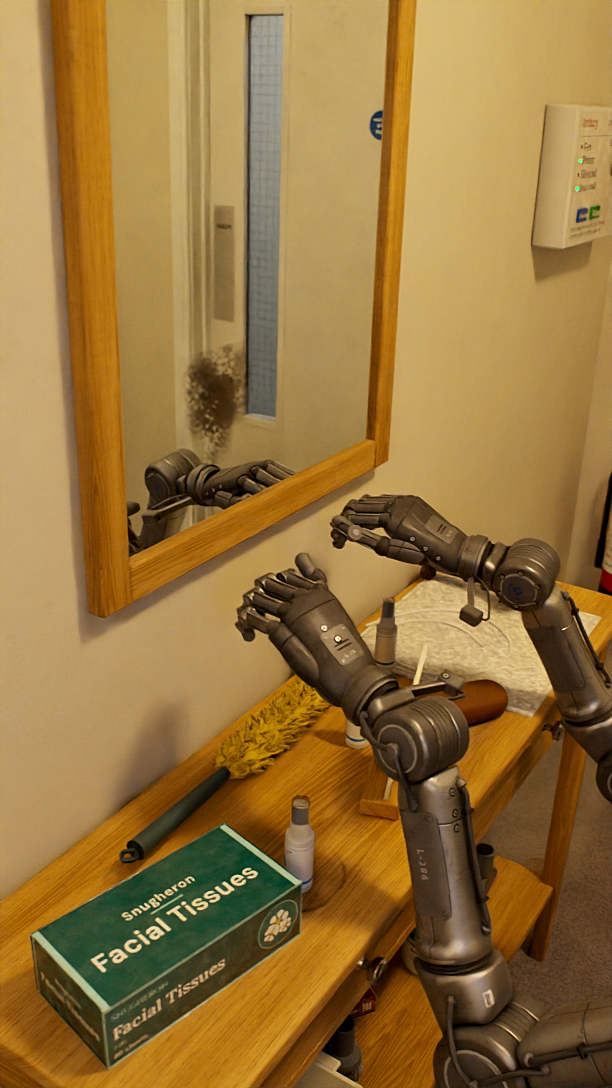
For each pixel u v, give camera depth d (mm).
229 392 1159
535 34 1661
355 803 1200
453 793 969
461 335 1706
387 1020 1626
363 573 1614
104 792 1176
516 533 2214
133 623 1144
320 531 1460
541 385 2113
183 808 1129
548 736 1537
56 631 1038
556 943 2043
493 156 1639
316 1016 1014
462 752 990
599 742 1355
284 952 987
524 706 1392
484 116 1575
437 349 1640
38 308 909
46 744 1068
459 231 1601
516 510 2175
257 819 1169
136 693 1181
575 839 2336
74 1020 885
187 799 1142
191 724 1298
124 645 1140
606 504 2412
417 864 984
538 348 2042
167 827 1100
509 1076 913
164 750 1260
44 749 1067
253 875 984
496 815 1399
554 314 2074
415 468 1682
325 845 1132
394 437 1587
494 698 1352
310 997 938
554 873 1900
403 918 1168
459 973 965
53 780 1092
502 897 1887
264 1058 876
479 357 1795
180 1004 901
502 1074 925
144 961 881
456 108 1490
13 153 842
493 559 1302
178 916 931
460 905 967
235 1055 878
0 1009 913
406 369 1563
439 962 967
